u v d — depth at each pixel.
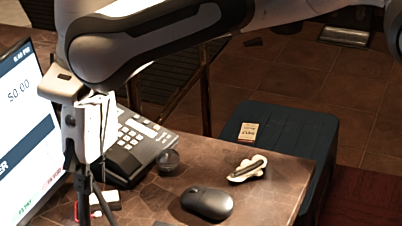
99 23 0.740
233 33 0.708
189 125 3.008
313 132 2.068
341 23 3.731
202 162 1.311
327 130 2.079
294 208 1.182
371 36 3.675
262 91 3.235
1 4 2.174
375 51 3.545
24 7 4.276
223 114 3.074
